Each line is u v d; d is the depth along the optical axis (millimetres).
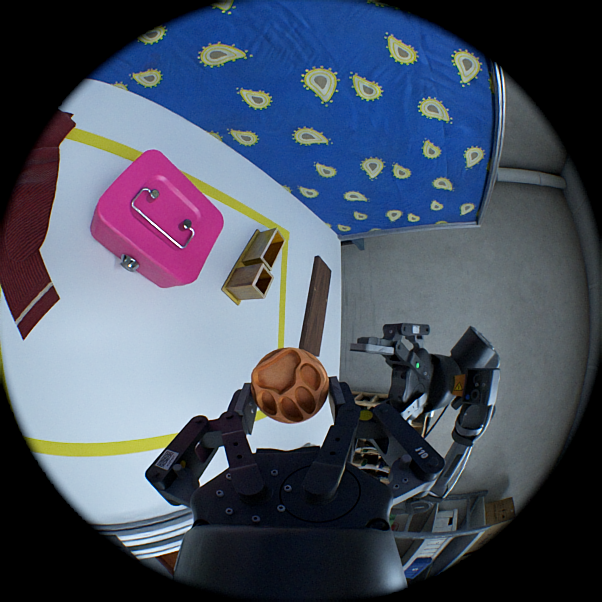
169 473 68
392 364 222
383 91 274
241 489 60
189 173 379
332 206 779
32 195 94
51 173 120
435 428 1141
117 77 130
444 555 472
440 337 1241
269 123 397
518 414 793
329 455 79
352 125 391
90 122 151
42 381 128
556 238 714
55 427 123
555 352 686
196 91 268
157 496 241
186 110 315
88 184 199
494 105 174
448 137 346
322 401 141
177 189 271
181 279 285
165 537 173
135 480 219
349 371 1544
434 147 399
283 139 453
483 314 1092
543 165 602
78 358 199
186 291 387
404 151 446
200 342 407
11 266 84
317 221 860
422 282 1349
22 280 109
